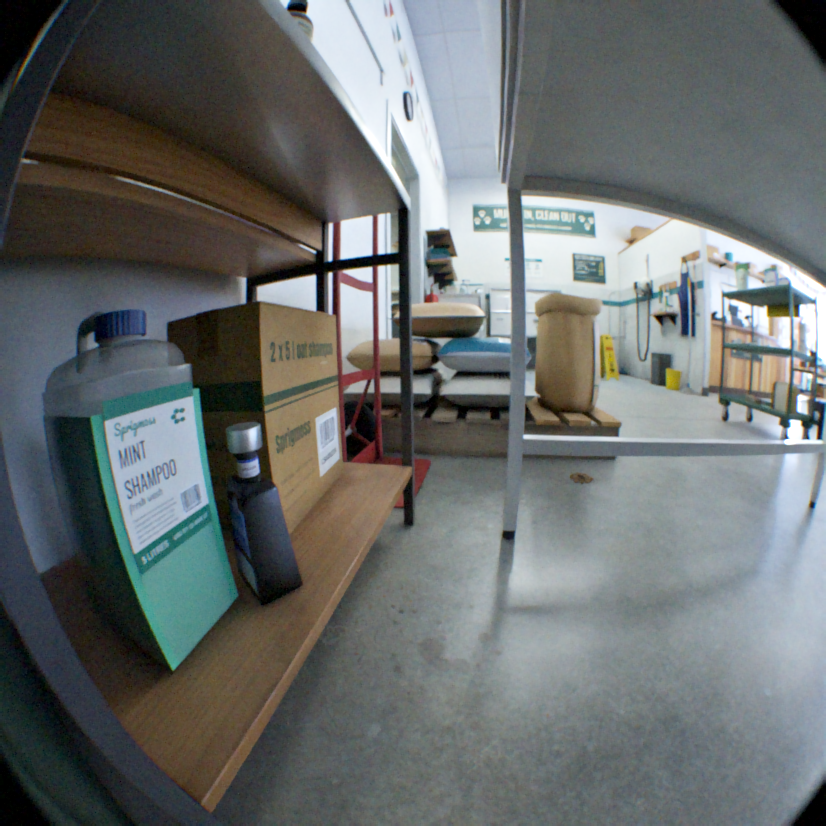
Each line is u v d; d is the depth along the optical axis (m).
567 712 0.291
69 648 0.056
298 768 0.229
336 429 0.677
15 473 0.188
